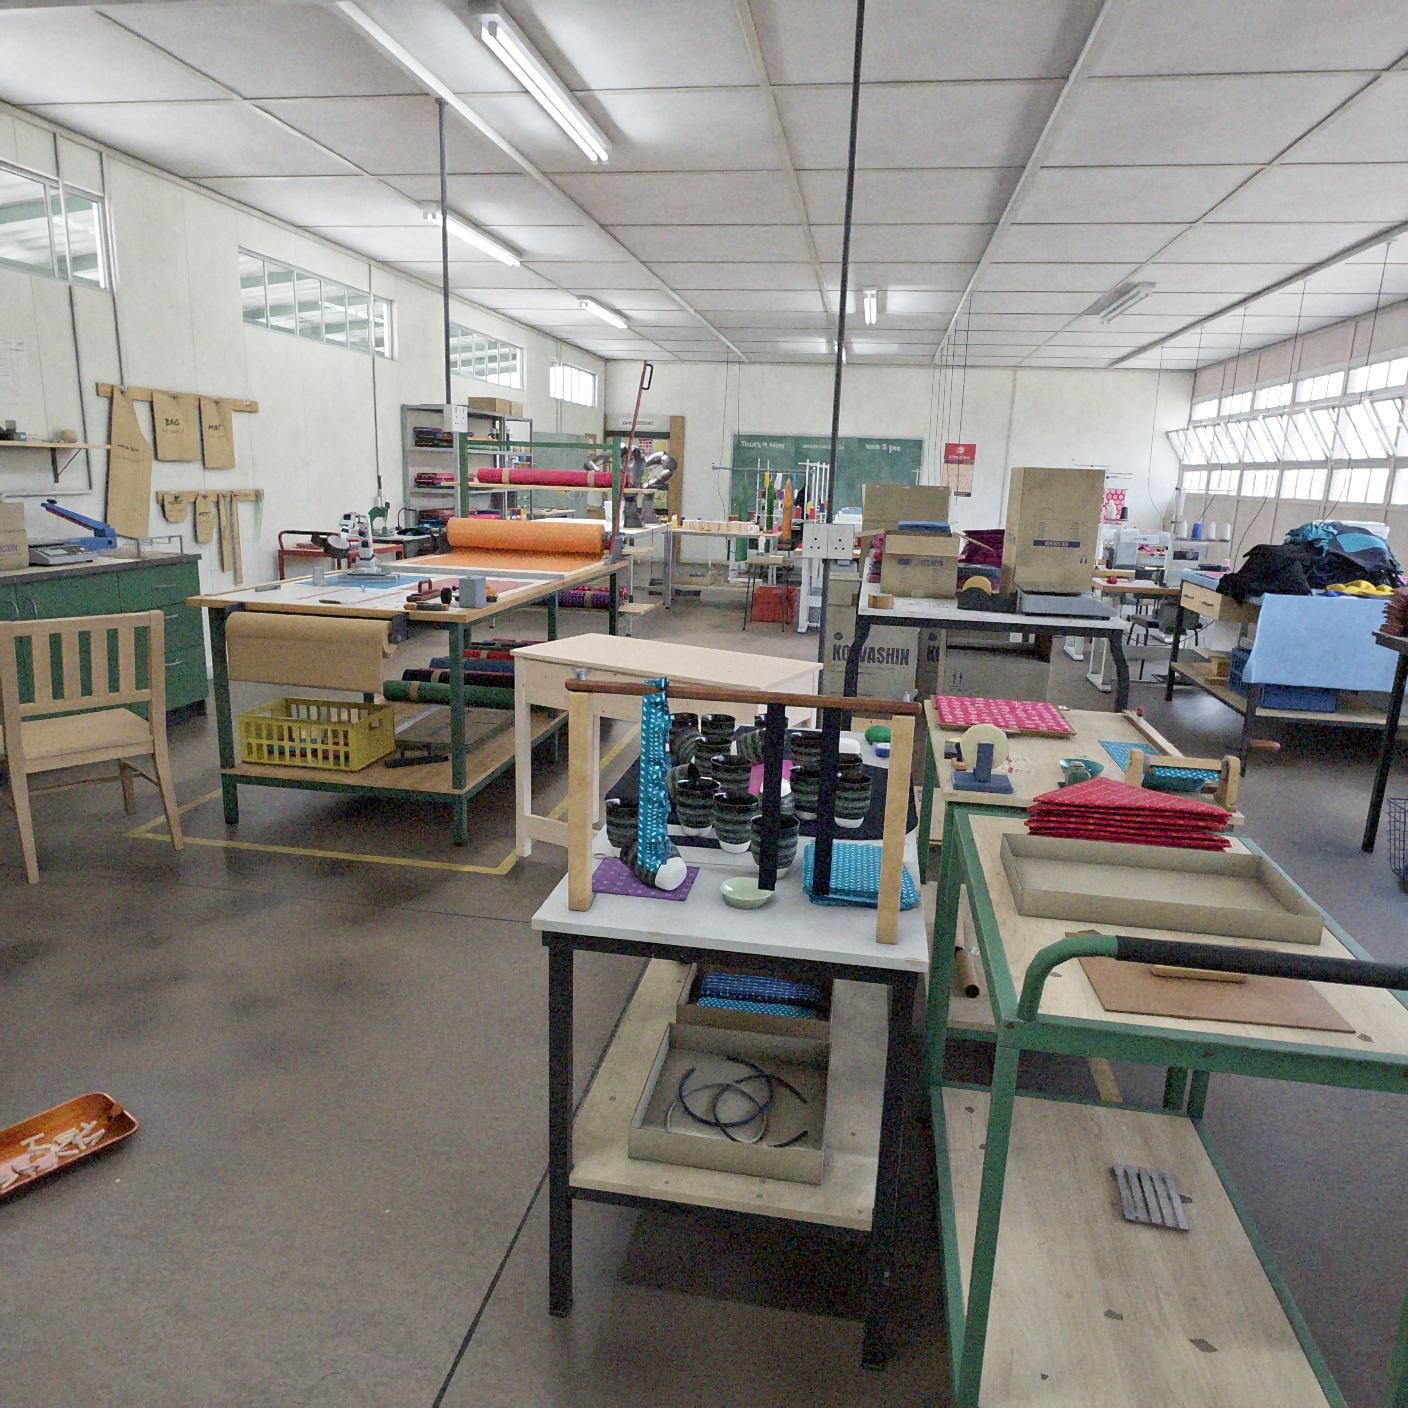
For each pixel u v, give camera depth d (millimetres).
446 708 4784
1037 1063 2513
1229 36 3560
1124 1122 2027
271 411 6913
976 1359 1349
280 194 6171
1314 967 1110
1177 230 6291
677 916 1532
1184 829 1740
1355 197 5454
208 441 6241
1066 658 8290
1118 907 1502
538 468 12104
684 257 7604
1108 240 6612
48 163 4959
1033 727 2526
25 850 3329
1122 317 9653
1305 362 10211
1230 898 1612
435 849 3759
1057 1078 2453
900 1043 1500
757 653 8031
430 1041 2517
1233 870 1704
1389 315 8565
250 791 4333
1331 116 4263
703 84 4172
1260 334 10364
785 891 1637
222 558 6503
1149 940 1145
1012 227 6358
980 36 3629
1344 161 4865
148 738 3594
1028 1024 1233
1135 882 1663
